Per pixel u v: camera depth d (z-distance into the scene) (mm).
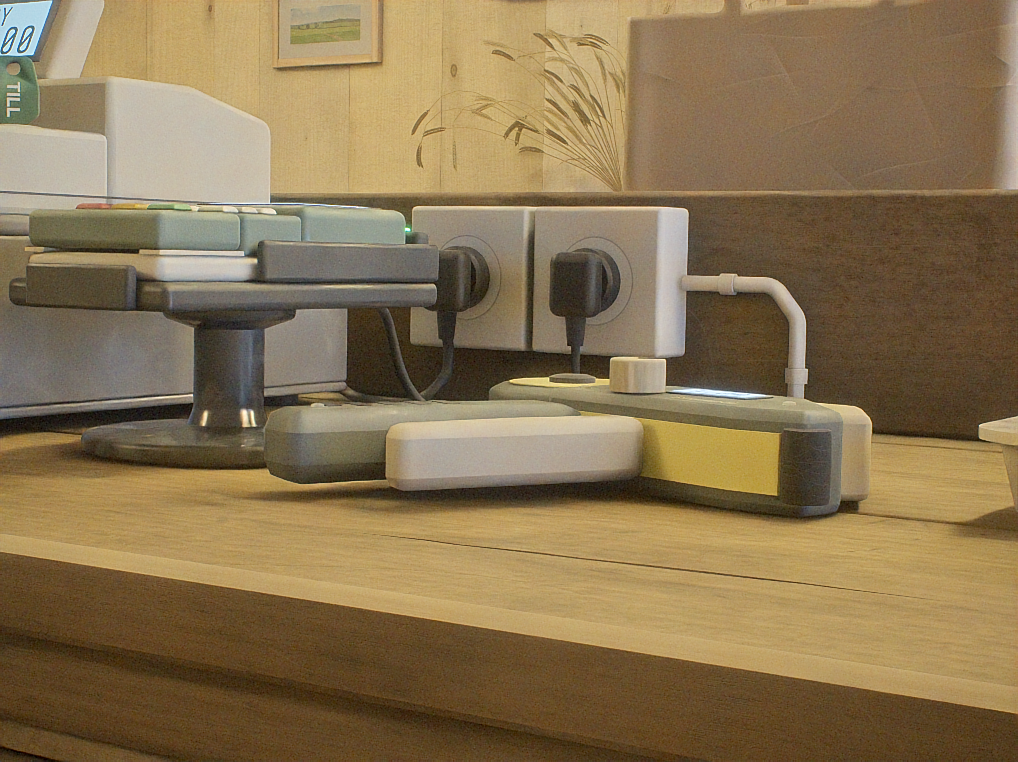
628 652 421
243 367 786
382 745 483
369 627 463
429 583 492
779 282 963
